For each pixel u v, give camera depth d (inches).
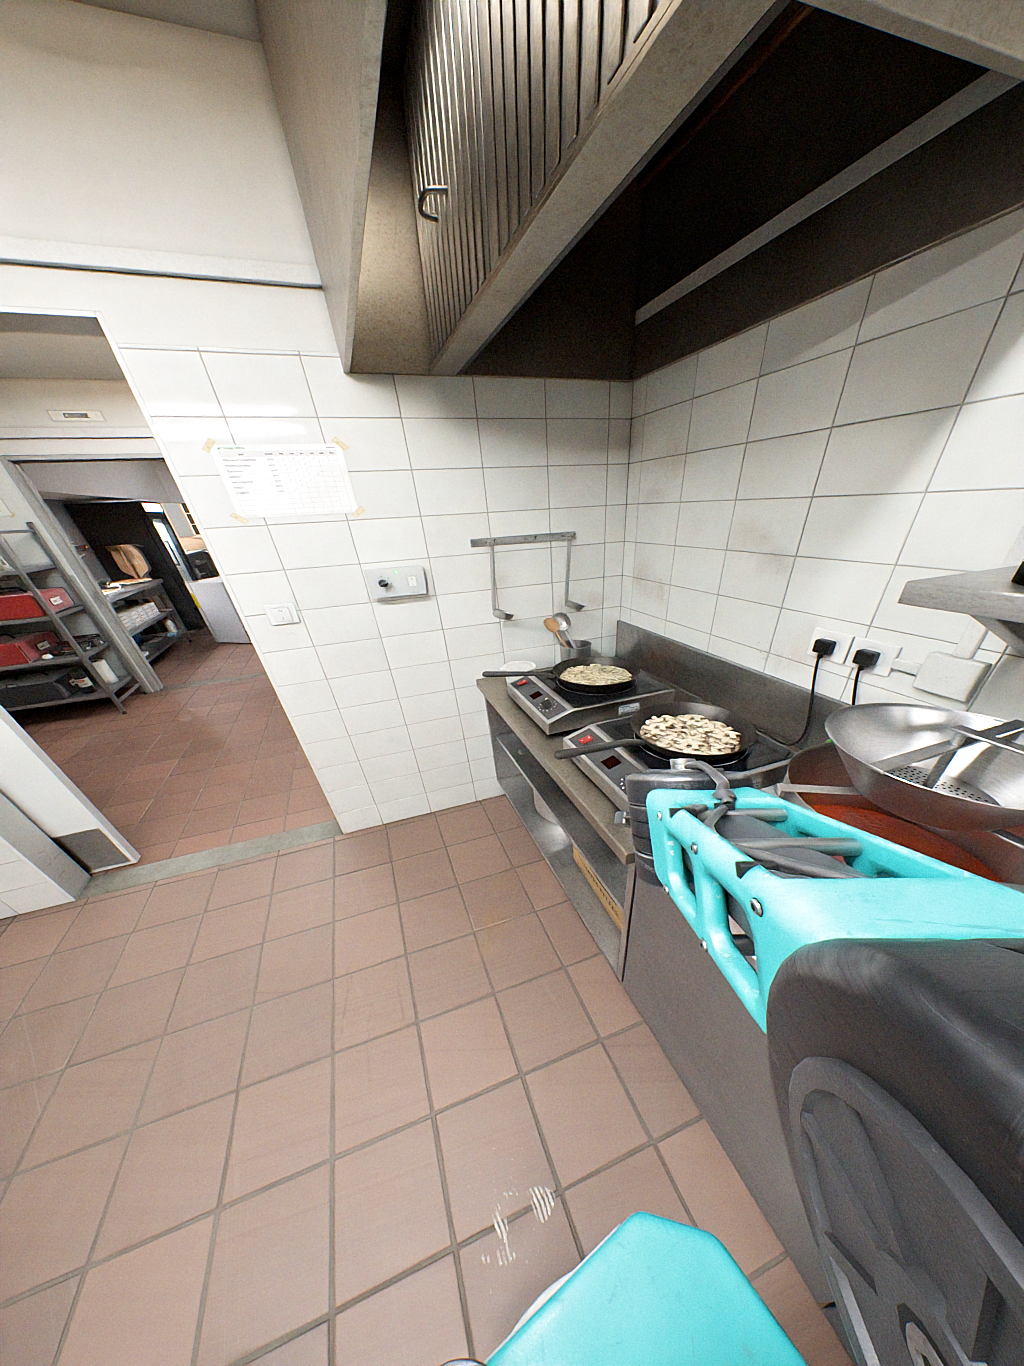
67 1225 32.70
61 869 60.46
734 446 40.59
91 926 57.21
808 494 35.55
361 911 57.27
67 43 28.51
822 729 39.69
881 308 28.02
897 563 31.12
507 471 50.91
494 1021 44.18
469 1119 37.19
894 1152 2.13
